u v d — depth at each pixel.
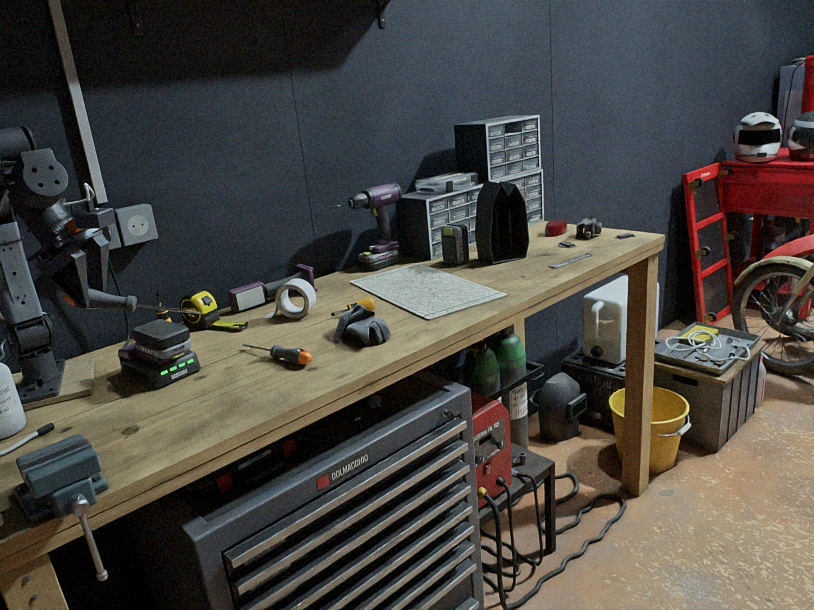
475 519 1.548
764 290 3.174
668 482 2.319
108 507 0.922
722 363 2.431
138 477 0.952
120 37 1.417
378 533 1.321
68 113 1.375
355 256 2.003
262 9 1.636
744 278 3.070
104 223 0.954
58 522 0.876
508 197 1.890
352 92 1.878
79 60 1.369
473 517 1.541
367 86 1.911
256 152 1.703
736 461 2.397
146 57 1.464
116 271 1.510
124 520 1.639
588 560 1.990
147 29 1.453
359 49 1.866
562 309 2.880
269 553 1.133
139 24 1.434
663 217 3.398
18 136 0.947
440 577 1.457
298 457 1.239
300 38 1.727
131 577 1.681
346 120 1.882
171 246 1.591
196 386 1.242
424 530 1.424
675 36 3.133
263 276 1.790
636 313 2.046
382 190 1.869
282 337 1.450
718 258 3.648
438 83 2.105
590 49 2.657
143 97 1.477
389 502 1.326
